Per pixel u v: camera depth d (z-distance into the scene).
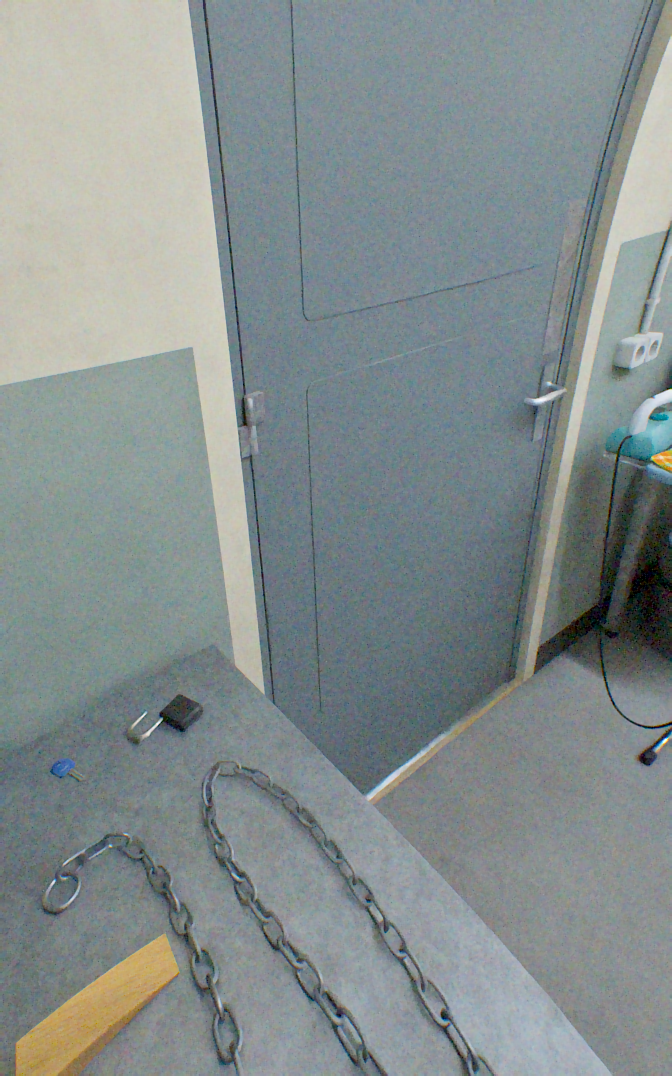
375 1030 0.595
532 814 1.694
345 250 1.018
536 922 1.479
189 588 1.025
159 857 0.732
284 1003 0.611
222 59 0.801
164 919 0.676
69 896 0.705
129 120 0.726
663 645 2.175
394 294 1.122
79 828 0.771
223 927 0.665
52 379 0.767
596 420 1.736
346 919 0.665
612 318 1.580
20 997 0.640
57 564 0.860
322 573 1.280
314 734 1.480
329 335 1.063
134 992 0.619
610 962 1.430
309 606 1.296
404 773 1.813
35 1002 0.635
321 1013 0.605
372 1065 0.579
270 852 0.729
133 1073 0.589
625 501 2.079
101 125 0.711
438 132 1.054
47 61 0.668
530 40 1.113
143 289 0.799
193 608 1.047
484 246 1.229
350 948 0.643
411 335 1.192
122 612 0.958
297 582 1.244
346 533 1.283
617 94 1.311
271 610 1.222
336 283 1.030
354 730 1.591
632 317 1.640
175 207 0.789
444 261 1.173
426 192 1.084
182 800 0.793
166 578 0.987
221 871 0.713
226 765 0.834
